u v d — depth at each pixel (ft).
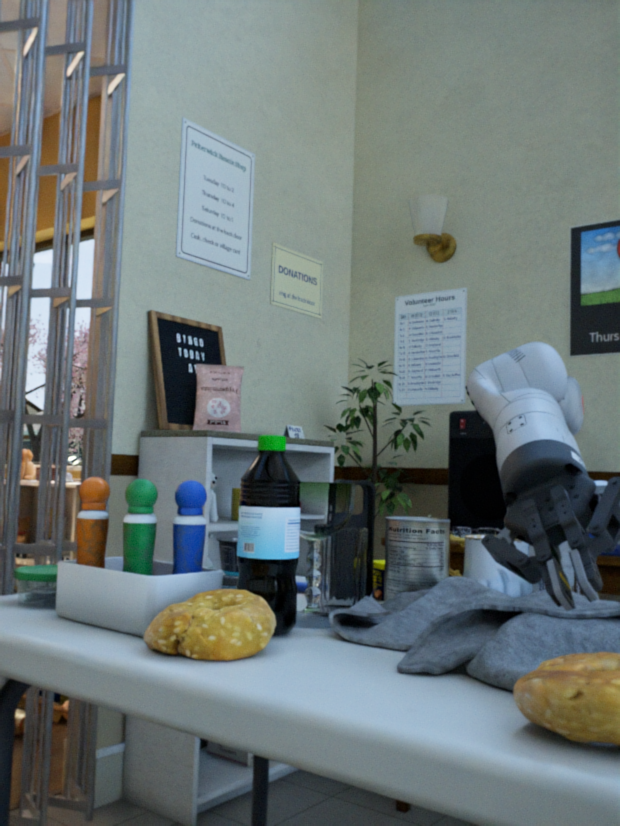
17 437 6.116
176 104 8.082
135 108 7.654
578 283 8.619
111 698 2.223
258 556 2.629
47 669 2.408
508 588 3.188
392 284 10.083
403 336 9.910
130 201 7.576
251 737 1.909
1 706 2.908
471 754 1.584
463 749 1.600
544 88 9.064
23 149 6.338
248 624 2.302
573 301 8.635
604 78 8.652
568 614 2.348
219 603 2.469
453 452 8.160
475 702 1.924
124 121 7.041
